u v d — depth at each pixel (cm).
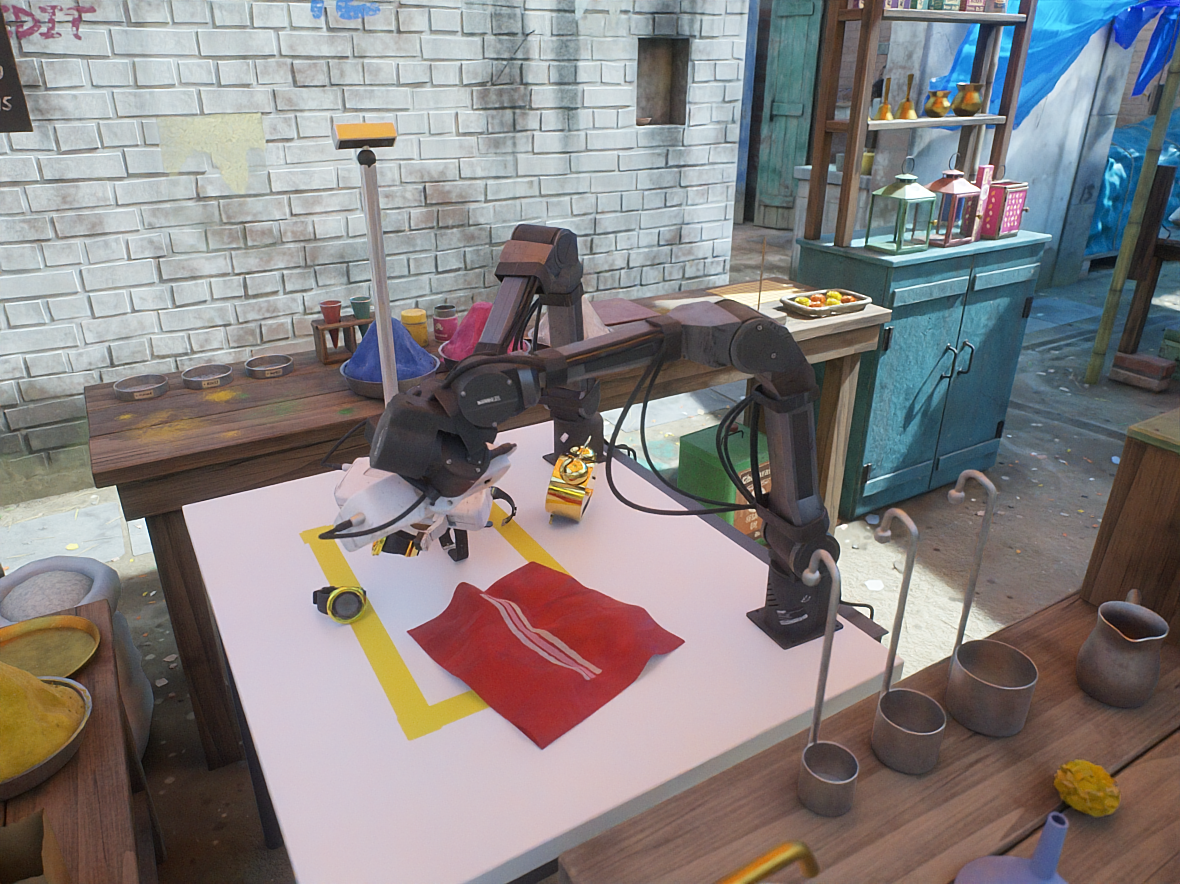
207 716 173.1
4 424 275.4
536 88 328.0
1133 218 362.1
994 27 272.4
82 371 281.7
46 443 283.5
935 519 277.3
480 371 76.6
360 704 91.3
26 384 274.4
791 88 709.9
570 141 343.8
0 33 145.7
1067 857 65.9
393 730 87.7
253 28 271.6
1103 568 94.7
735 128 384.2
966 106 267.5
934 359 265.5
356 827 76.6
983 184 254.2
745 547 121.5
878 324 234.7
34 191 257.0
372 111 299.8
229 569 115.5
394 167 310.8
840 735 77.8
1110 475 307.1
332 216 305.7
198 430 156.8
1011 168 498.2
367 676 95.4
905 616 228.2
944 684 84.2
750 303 239.7
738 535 124.6
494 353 114.9
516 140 331.3
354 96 294.6
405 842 75.1
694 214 389.9
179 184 276.5
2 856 86.7
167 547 156.1
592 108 343.9
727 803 70.7
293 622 104.6
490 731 87.6
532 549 120.3
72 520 275.3
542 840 75.3
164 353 292.7
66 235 265.3
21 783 100.8
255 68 276.0
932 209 243.5
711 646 100.4
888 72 448.0
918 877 64.3
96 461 144.6
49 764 103.0
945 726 78.9
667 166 372.9
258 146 284.3
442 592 110.6
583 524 126.9
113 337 282.7
